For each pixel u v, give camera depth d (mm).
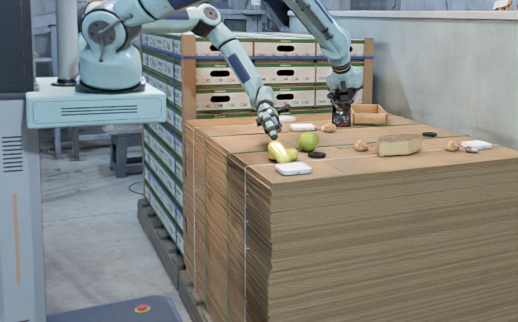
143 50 3688
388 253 1934
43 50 6474
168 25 2160
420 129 2644
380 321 1938
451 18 2711
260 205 1801
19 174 1621
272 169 1857
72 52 1755
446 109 2786
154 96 1665
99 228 3635
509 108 2419
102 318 2023
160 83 3245
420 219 1971
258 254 1843
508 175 2136
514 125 2398
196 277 2583
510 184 2142
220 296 2222
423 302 2009
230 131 2451
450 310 2071
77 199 4183
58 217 3805
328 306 1843
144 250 3319
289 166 1842
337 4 8082
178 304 2712
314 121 2759
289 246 1758
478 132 2593
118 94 1622
